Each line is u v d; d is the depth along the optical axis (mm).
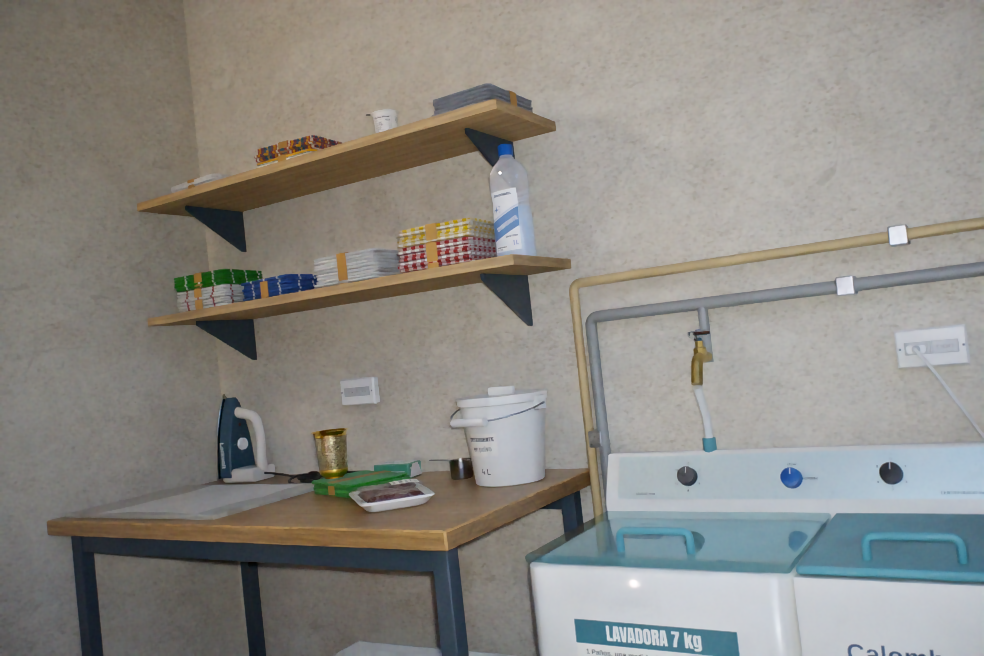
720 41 1722
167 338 2397
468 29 2040
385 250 1982
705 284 1752
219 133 2510
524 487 1730
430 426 2133
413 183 2139
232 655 2468
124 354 2274
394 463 2064
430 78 2103
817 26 1623
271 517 1697
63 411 2110
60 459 2090
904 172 1551
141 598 2237
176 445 2383
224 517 1760
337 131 2267
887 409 1578
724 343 1735
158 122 2451
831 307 1624
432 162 2100
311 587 2365
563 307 1927
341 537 1504
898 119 1554
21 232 2068
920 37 1531
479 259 1844
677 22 1768
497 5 1995
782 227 1668
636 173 1825
